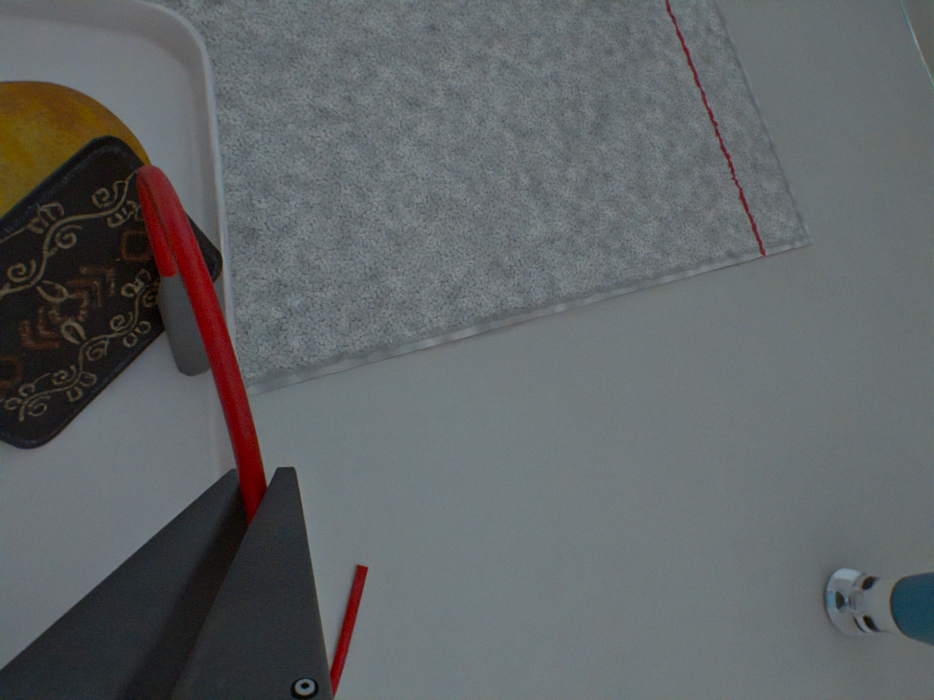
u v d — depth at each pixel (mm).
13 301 178
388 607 315
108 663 95
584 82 436
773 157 498
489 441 356
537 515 357
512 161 397
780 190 493
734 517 412
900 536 470
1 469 204
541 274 388
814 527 438
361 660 305
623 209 425
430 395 348
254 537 123
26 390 195
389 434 334
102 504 213
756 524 418
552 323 389
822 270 499
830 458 458
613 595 366
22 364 189
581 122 427
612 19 460
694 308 437
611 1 464
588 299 398
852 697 419
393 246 353
